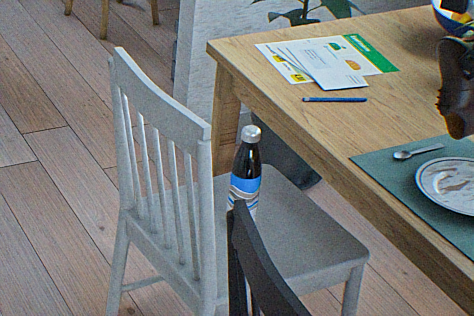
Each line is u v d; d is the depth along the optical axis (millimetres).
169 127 2090
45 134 3663
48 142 3619
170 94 3933
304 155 2347
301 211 2511
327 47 2577
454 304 2949
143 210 2496
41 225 3210
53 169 3476
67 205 3303
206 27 3360
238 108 2656
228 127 2677
